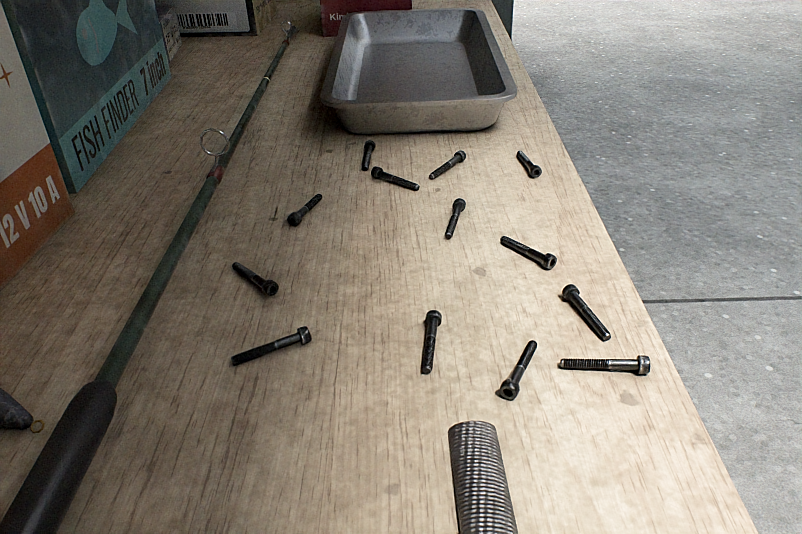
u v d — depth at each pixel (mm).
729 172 907
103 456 280
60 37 469
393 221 434
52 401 308
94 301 373
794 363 595
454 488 260
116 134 556
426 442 280
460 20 761
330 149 533
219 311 361
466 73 668
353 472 269
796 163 922
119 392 312
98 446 275
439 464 270
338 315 354
